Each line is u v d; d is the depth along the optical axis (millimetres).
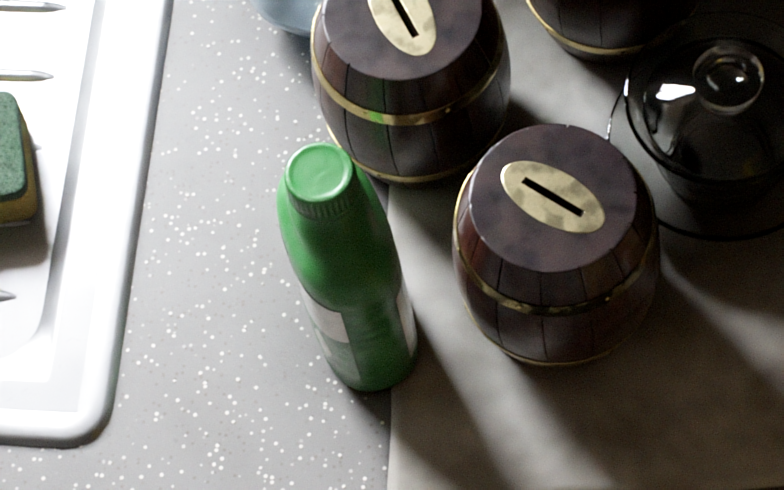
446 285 1210
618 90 1253
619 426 1166
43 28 1309
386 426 1179
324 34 1150
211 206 1244
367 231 1076
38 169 1268
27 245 1248
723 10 1269
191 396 1196
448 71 1137
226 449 1181
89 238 1239
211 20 1297
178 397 1196
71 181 1259
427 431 1174
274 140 1259
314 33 1171
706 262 1202
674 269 1203
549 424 1170
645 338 1187
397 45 1143
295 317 1210
